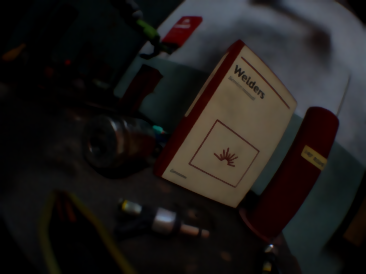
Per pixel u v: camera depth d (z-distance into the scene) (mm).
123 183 126
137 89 468
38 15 250
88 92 378
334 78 389
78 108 213
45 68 129
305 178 164
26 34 257
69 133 130
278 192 184
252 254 114
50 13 317
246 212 236
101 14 590
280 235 198
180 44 769
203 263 80
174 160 185
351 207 254
